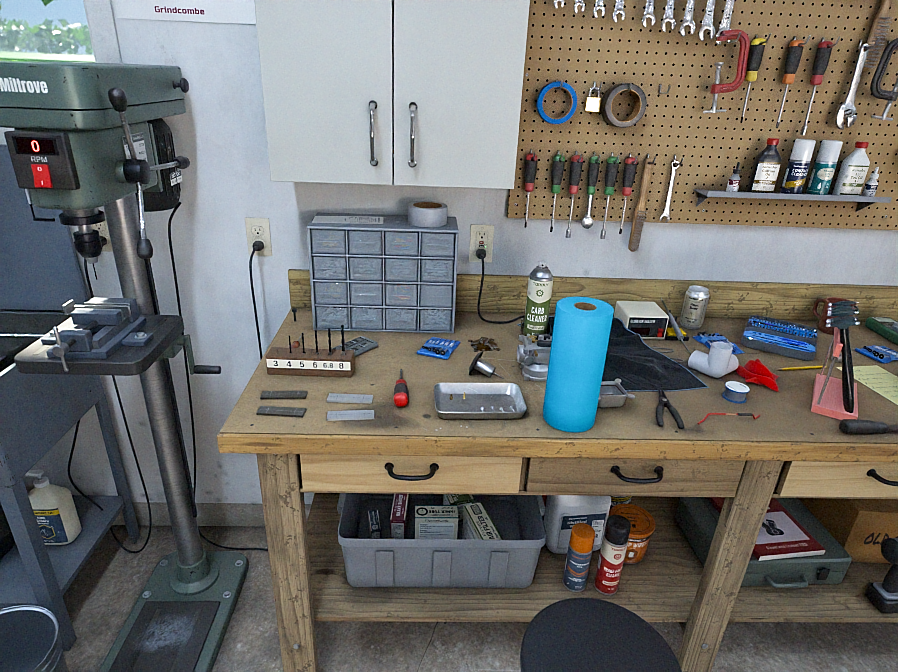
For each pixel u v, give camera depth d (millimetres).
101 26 1465
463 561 1601
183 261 1742
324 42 1291
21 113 1071
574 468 1306
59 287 1715
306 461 1276
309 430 1199
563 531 1743
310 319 1717
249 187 1656
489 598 1629
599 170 1642
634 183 1661
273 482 1311
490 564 1602
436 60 1313
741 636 1834
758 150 1632
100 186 1180
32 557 1546
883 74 1508
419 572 1618
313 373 1402
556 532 1753
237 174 1639
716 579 1482
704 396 1391
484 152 1401
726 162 1643
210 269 1755
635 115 1532
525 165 1607
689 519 1846
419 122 1368
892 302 1846
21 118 1075
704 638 1576
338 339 1600
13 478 1448
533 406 1319
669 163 1640
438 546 1562
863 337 1756
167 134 1475
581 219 1681
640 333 1666
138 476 2073
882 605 1626
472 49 1305
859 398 1412
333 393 1327
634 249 1723
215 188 1654
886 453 1236
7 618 1519
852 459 1240
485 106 1357
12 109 1068
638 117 1529
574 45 1505
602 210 1691
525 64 1521
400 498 1837
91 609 1832
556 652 1074
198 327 1835
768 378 1431
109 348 1246
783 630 1860
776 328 1727
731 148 1627
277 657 1709
